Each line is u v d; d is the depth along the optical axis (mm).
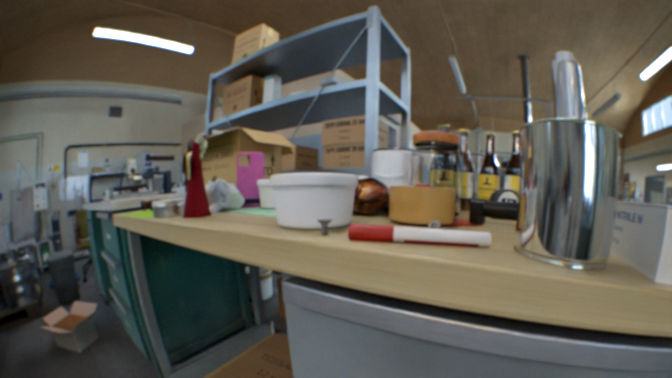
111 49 2473
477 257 204
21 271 918
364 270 229
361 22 869
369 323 236
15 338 699
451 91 7551
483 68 6084
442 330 206
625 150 5986
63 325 990
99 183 3158
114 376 893
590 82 4839
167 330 972
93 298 1642
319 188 295
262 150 792
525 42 4521
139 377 955
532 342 173
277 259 275
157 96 3797
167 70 3779
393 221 409
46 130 1891
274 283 2437
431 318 209
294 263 264
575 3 2612
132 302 815
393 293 220
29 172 1774
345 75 2967
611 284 139
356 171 996
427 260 202
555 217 175
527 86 5223
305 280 284
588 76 4668
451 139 493
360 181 505
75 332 933
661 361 117
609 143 141
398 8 4352
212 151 755
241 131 695
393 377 269
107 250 936
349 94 1004
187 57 4075
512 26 4130
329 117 1384
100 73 2494
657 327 120
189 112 4602
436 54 5993
